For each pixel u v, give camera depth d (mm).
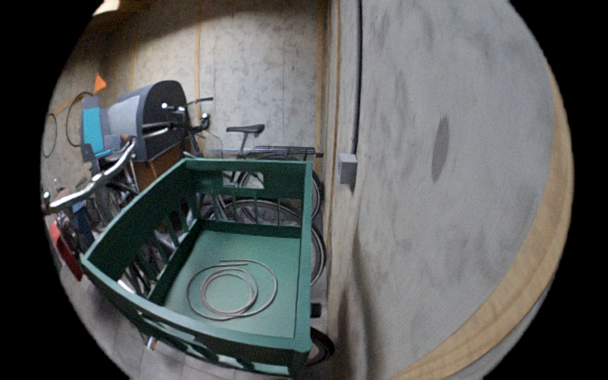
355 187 605
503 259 83
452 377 68
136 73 1531
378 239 374
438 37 152
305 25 1435
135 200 321
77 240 472
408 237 251
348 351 469
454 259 146
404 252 257
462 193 147
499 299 63
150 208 374
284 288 445
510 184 88
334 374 599
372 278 382
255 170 526
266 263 513
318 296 1223
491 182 109
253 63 1578
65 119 849
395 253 287
